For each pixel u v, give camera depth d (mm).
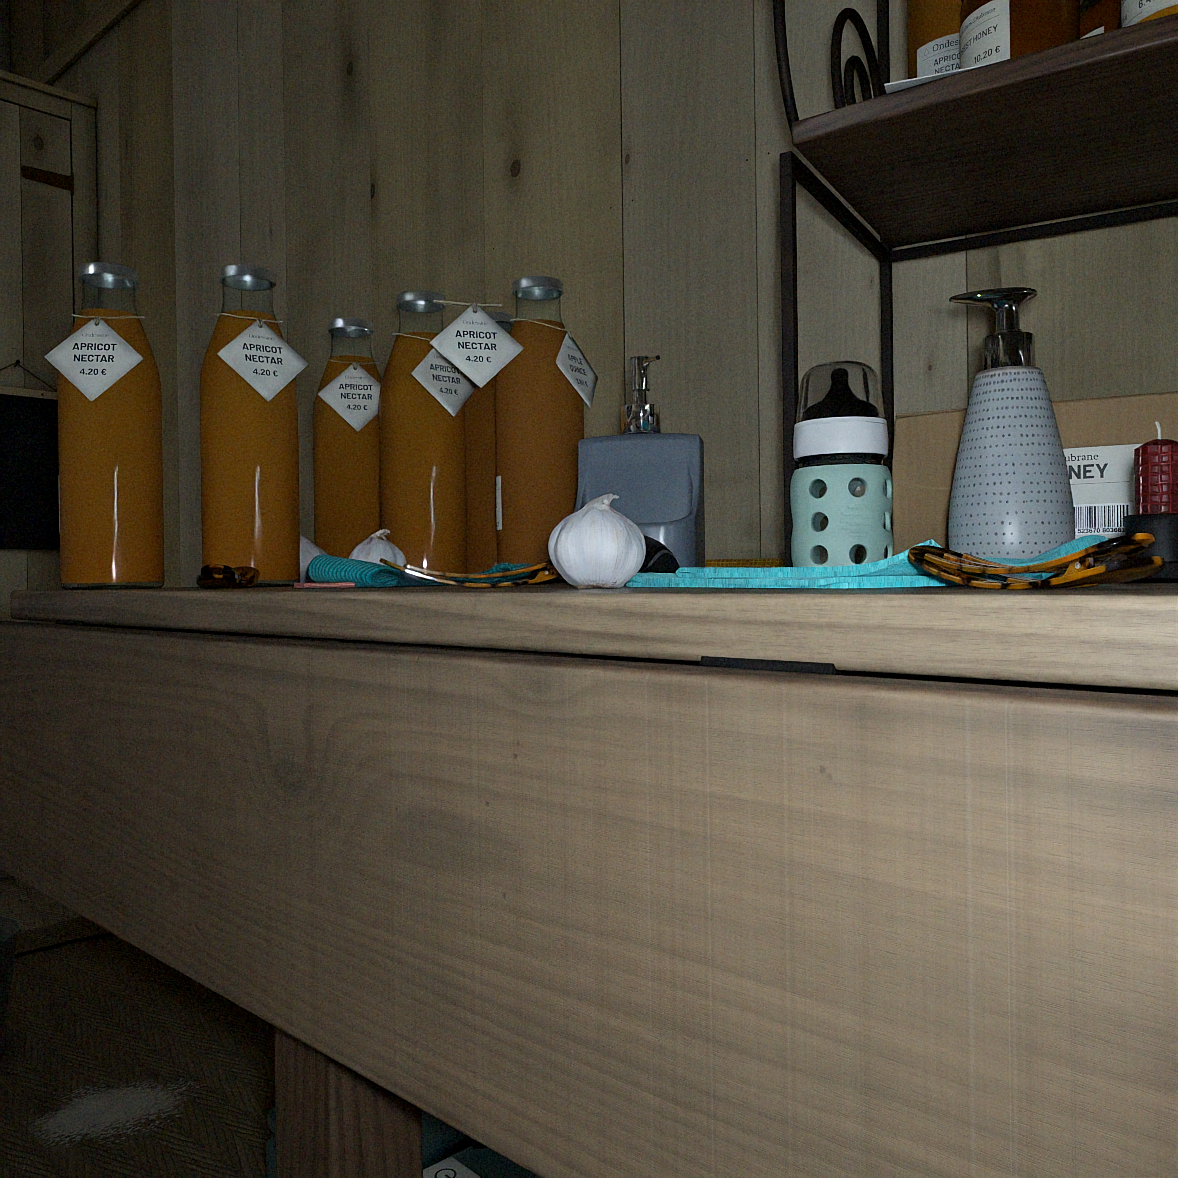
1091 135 756
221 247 2310
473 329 834
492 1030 421
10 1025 1741
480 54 1694
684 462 800
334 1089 576
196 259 2394
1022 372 623
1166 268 1000
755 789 330
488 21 1678
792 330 772
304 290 2075
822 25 1256
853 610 334
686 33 1400
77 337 858
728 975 339
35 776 783
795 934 321
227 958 576
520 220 1632
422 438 956
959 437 785
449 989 440
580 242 1542
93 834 706
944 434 790
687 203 1403
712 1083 344
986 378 633
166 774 627
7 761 827
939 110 712
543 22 1590
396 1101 606
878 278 1210
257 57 2191
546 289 975
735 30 1345
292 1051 602
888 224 946
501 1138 418
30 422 2644
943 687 294
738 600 366
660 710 357
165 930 630
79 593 787
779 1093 326
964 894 283
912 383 1182
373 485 1067
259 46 2184
